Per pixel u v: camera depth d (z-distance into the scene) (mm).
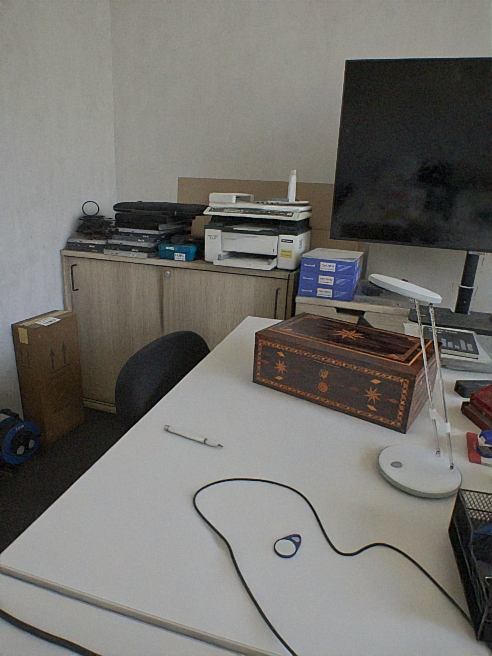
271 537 586
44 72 1865
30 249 1942
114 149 2428
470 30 1780
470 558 523
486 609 439
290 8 1962
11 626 453
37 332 1857
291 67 2034
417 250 2073
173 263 1935
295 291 1869
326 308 1707
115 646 440
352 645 446
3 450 1759
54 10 1862
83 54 2078
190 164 2321
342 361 905
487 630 447
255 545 571
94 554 543
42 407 1955
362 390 894
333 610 484
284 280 1813
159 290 2035
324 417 913
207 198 2327
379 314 1650
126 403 901
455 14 1780
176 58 2183
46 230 2019
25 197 1871
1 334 1850
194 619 466
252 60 2077
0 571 520
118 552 548
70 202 2148
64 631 452
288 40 2004
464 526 542
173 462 737
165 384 1097
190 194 2351
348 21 1908
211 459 751
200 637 454
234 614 474
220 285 1908
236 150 2225
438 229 1683
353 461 765
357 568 542
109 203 2457
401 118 1585
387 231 1744
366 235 1775
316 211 2171
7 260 1827
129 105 2330
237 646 442
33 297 2000
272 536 588
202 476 705
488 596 470
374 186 1699
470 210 1624
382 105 1589
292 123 2105
